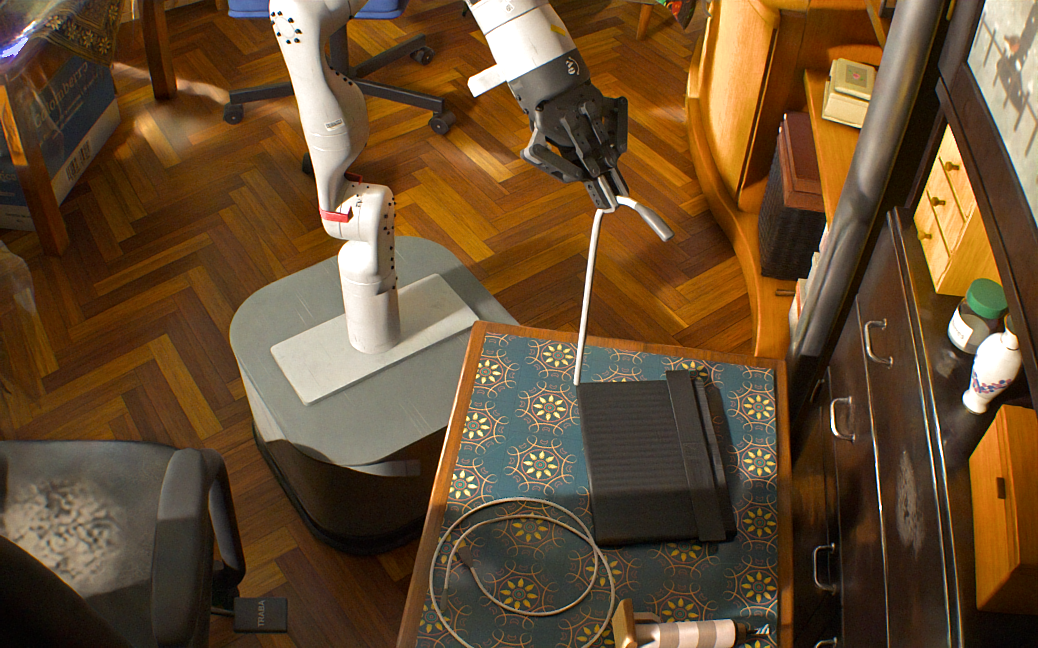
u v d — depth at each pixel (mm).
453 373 1613
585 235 2323
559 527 1116
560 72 854
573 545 1100
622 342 1330
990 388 856
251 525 1710
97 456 1230
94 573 1092
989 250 961
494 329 1334
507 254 2261
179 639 844
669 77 2862
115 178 2406
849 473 1178
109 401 1883
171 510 942
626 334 2103
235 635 1548
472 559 1069
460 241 2284
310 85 1146
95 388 1904
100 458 1228
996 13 812
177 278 2149
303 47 1080
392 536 1668
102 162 2456
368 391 1575
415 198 2387
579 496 1148
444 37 2963
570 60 859
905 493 950
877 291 1164
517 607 1039
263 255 2217
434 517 1119
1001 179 783
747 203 2284
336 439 1503
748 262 2208
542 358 1298
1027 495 722
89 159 2446
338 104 1184
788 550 1109
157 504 1190
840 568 1142
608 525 1104
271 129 2576
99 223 2275
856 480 1141
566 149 899
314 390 1556
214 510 1134
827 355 1523
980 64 860
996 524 745
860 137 1147
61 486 1181
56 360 1949
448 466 1171
